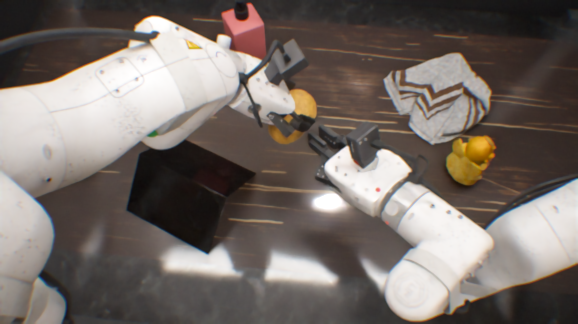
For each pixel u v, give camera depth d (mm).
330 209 846
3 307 200
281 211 844
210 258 801
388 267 792
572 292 768
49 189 293
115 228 828
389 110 954
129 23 1080
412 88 942
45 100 282
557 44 1047
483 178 876
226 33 967
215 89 378
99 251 807
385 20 1083
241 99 544
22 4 1033
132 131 323
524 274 463
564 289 770
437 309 468
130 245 812
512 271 485
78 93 305
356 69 1008
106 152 318
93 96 309
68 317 502
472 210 844
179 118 364
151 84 326
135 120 321
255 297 768
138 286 777
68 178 300
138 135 328
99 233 823
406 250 807
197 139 921
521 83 989
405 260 497
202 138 922
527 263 442
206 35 1059
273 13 1094
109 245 812
